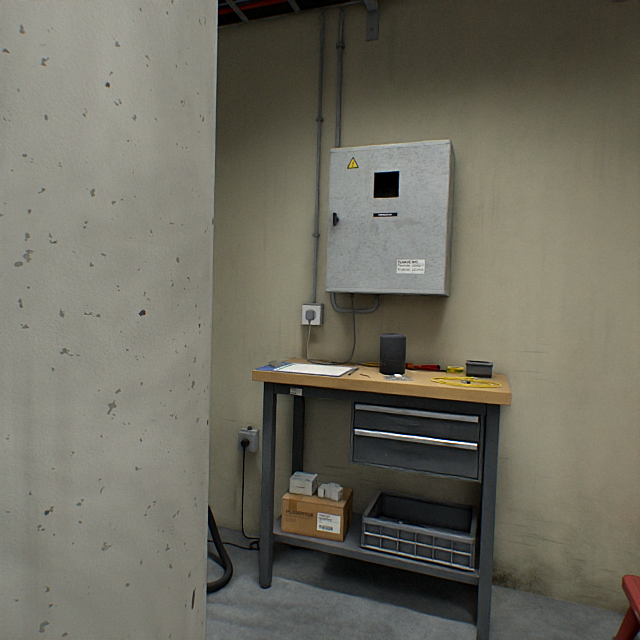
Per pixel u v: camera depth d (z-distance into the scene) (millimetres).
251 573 1904
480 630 1545
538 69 1760
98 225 399
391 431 1644
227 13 2051
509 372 1826
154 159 433
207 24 500
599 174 1704
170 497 469
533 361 1796
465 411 1544
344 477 2064
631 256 1679
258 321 2181
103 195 400
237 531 2238
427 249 1685
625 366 1695
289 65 2091
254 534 2214
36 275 378
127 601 433
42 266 379
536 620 1672
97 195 397
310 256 2086
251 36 2148
